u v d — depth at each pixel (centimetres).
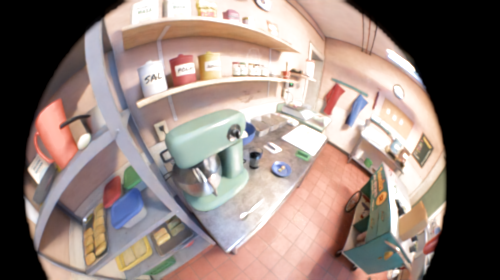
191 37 31.1
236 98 84.4
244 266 103.4
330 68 123.5
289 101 135.2
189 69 36.0
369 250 46.2
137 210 37.3
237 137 40.1
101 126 22.5
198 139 32.6
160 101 50.3
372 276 51.7
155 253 66.5
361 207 102.5
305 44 72.6
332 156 213.1
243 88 81.4
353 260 64.1
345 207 132.2
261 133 89.1
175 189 98.6
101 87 8.3
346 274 73.5
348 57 71.2
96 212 40.7
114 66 17.5
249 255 111.0
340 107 168.0
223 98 77.2
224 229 47.3
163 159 32.2
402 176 86.2
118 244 33.9
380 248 35.7
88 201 39.0
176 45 31.0
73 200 27.9
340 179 170.4
